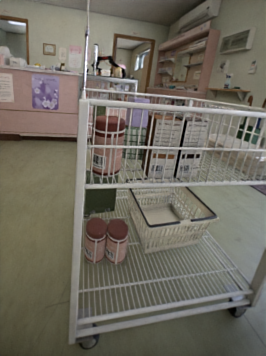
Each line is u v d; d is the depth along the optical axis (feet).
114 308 1.727
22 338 1.470
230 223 3.036
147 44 16.315
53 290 1.825
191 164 1.175
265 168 1.310
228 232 2.831
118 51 21.138
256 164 1.285
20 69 5.188
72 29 11.127
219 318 1.729
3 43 18.108
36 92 5.557
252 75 6.011
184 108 0.967
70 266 2.077
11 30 17.789
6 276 1.909
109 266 2.121
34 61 11.211
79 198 0.973
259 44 5.822
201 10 8.099
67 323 1.588
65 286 1.871
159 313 1.722
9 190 3.331
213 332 1.623
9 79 5.318
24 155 4.860
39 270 2.001
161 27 12.099
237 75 6.598
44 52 11.174
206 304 1.834
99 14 11.184
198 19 8.431
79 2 9.973
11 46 18.961
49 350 1.420
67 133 6.101
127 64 21.744
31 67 5.392
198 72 8.789
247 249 2.548
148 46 16.032
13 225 2.565
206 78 7.982
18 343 1.441
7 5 10.182
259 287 1.562
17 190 3.353
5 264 2.029
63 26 10.991
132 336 1.546
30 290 1.806
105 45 11.741
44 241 2.362
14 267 2.007
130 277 2.021
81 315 1.449
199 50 8.557
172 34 11.700
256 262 2.360
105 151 1.043
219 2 7.530
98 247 1.655
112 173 1.098
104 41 11.663
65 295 1.792
